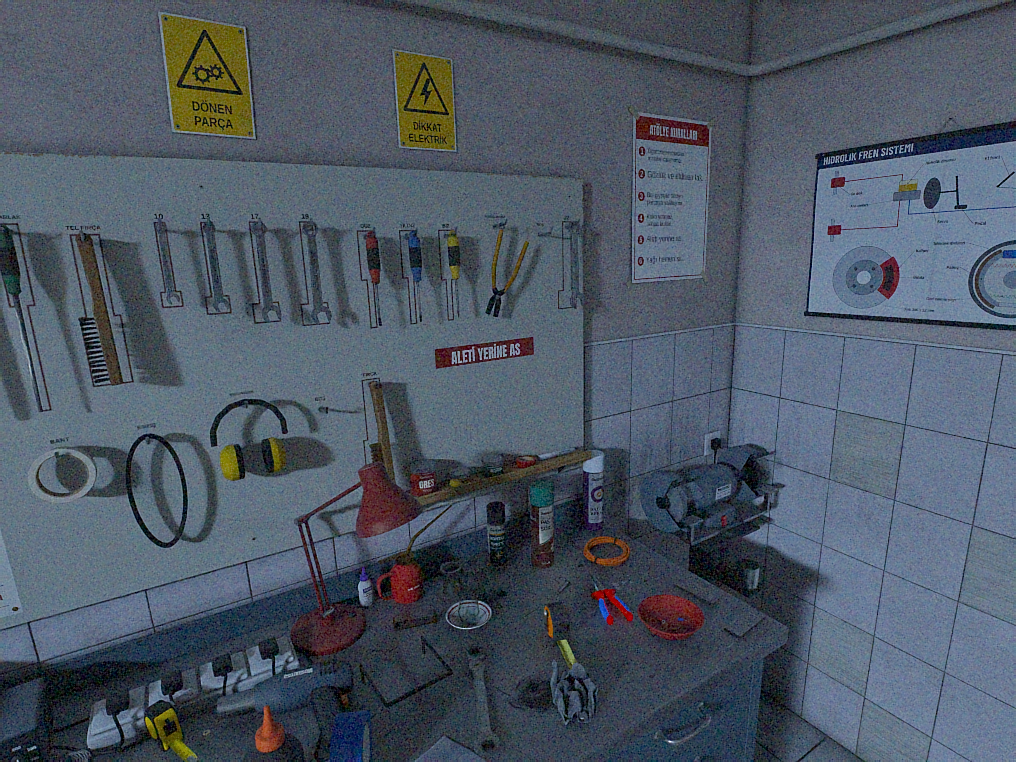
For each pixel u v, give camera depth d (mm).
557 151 1525
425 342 1384
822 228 1740
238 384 1174
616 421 1832
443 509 1539
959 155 1417
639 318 1803
